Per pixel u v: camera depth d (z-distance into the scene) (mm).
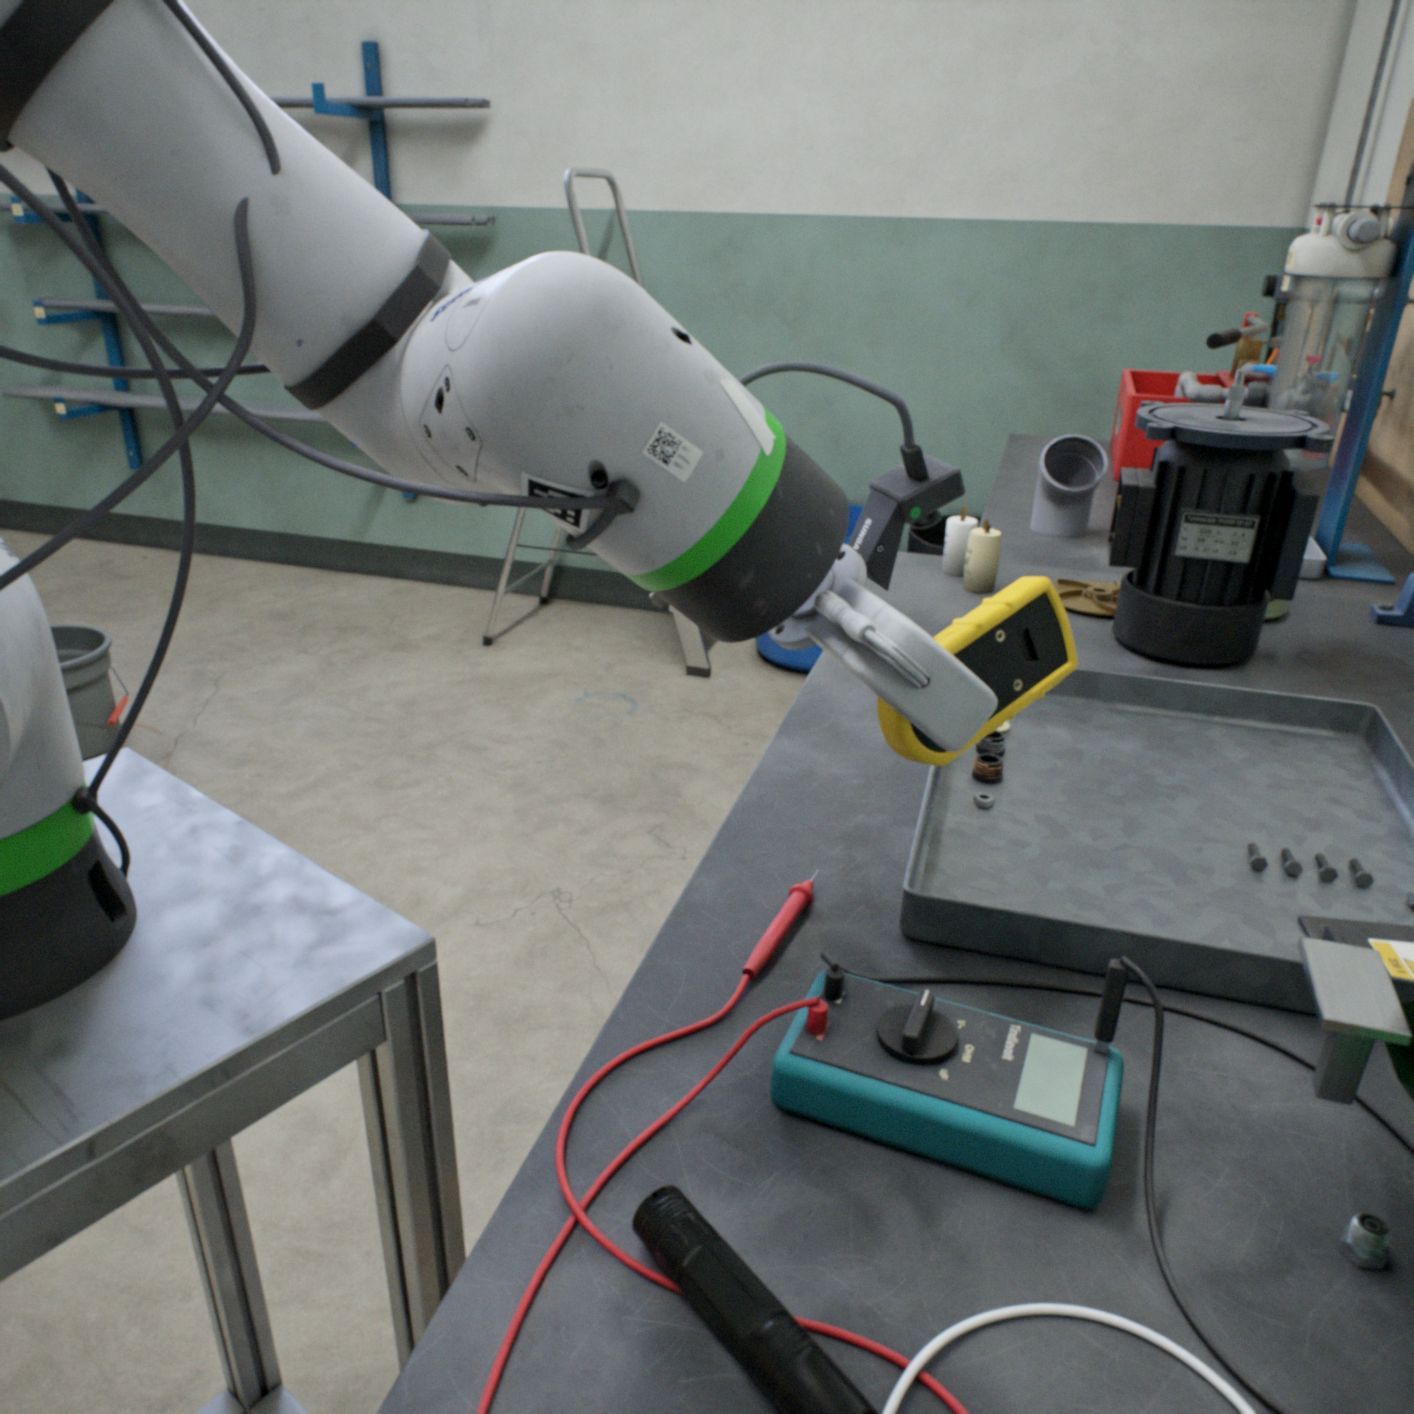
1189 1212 494
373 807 2478
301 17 3252
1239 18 2604
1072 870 738
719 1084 560
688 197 3130
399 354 531
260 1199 1514
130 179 484
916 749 634
